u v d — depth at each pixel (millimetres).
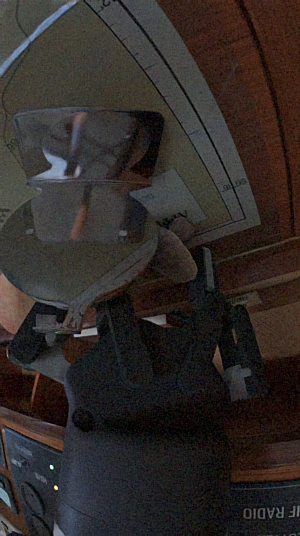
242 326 132
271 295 336
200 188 140
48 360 90
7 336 454
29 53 56
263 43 57
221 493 55
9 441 247
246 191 141
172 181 134
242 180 133
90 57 64
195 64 70
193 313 149
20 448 231
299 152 109
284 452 99
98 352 95
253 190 141
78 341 462
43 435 204
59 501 54
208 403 98
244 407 289
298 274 202
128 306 106
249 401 342
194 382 93
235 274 238
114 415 81
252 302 311
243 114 92
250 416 218
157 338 109
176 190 141
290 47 55
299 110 84
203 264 152
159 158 118
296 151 108
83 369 88
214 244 200
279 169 123
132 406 86
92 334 396
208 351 108
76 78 72
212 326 117
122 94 82
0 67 58
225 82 77
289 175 131
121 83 77
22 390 740
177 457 57
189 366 97
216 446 65
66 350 426
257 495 100
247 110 89
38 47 55
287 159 119
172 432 81
